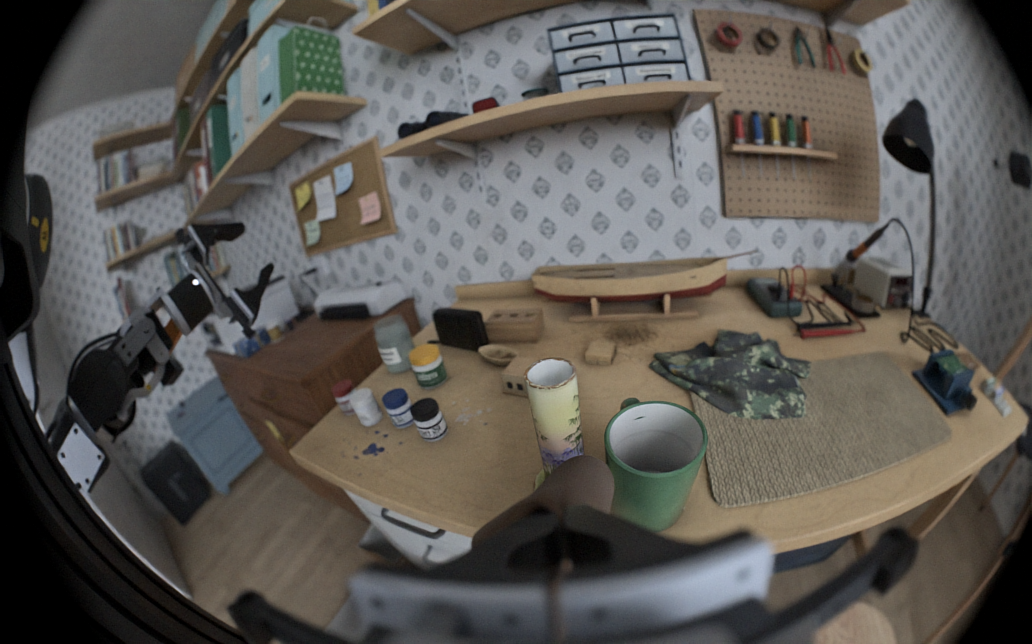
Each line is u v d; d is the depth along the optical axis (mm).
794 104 420
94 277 466
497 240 797
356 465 334
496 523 113
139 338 131
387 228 867
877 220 429
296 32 424
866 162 389
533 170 695
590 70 444
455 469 322
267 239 1095
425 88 664
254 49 450
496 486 293
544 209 729
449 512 267
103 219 482
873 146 361
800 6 282
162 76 525
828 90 362
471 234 810
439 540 404
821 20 281
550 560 83
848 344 343
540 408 221
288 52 453
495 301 817
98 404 68
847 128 380
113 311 613
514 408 411
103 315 539
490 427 382
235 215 1125
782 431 257
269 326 778
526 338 572
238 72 494
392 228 856
